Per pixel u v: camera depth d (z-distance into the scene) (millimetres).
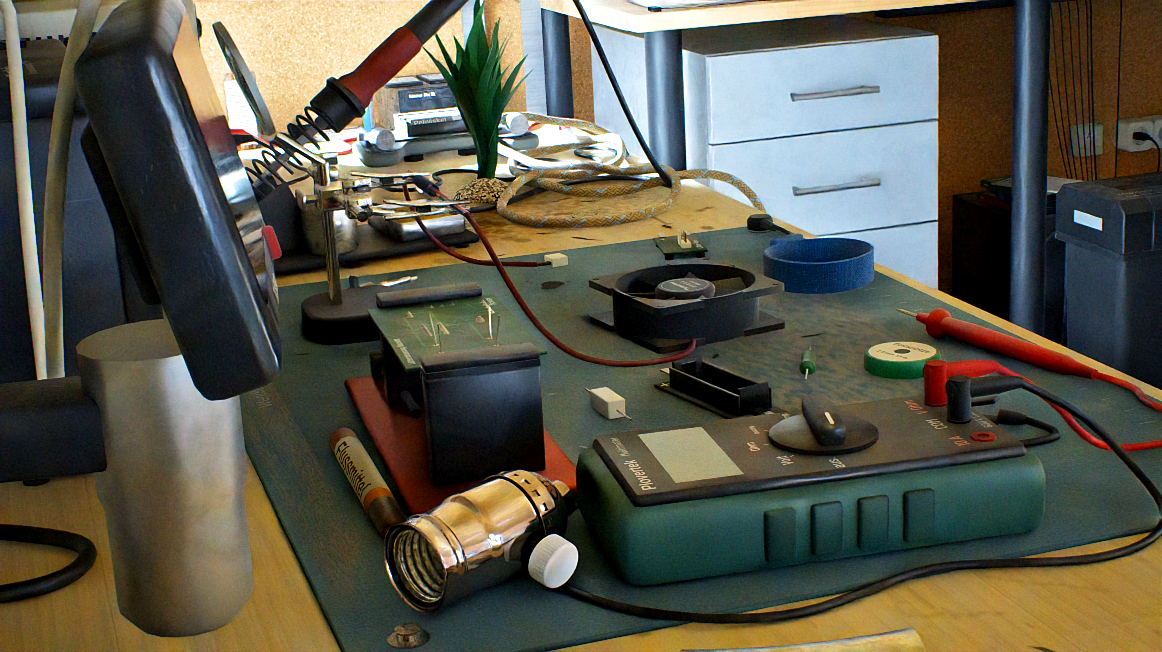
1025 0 2989
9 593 668
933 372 711
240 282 360
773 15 2794
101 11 1414
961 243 3552
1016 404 821
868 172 3006
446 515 632
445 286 840
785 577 650
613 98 3330
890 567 654
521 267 1124
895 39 2961
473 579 630
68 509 762
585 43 3493
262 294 376
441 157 1525
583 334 970
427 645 612
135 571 420
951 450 666
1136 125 3887
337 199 976
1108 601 622
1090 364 879
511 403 735
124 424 407
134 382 403
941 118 3786
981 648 592
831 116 2958
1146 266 2961
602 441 697
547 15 3324
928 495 655
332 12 3321
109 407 407
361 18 3341
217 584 423
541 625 622
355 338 974
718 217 1242
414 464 764
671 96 2816
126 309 782
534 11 3010
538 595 646
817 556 655
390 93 3239
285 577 680
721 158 2913
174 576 418
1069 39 3839
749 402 821
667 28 2743
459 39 3411
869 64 2957
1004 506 666
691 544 641
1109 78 3895
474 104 1322
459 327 786
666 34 2788
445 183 1413
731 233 1183
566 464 754
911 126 3010
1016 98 3047
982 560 649
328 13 3320
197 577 420
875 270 1079
